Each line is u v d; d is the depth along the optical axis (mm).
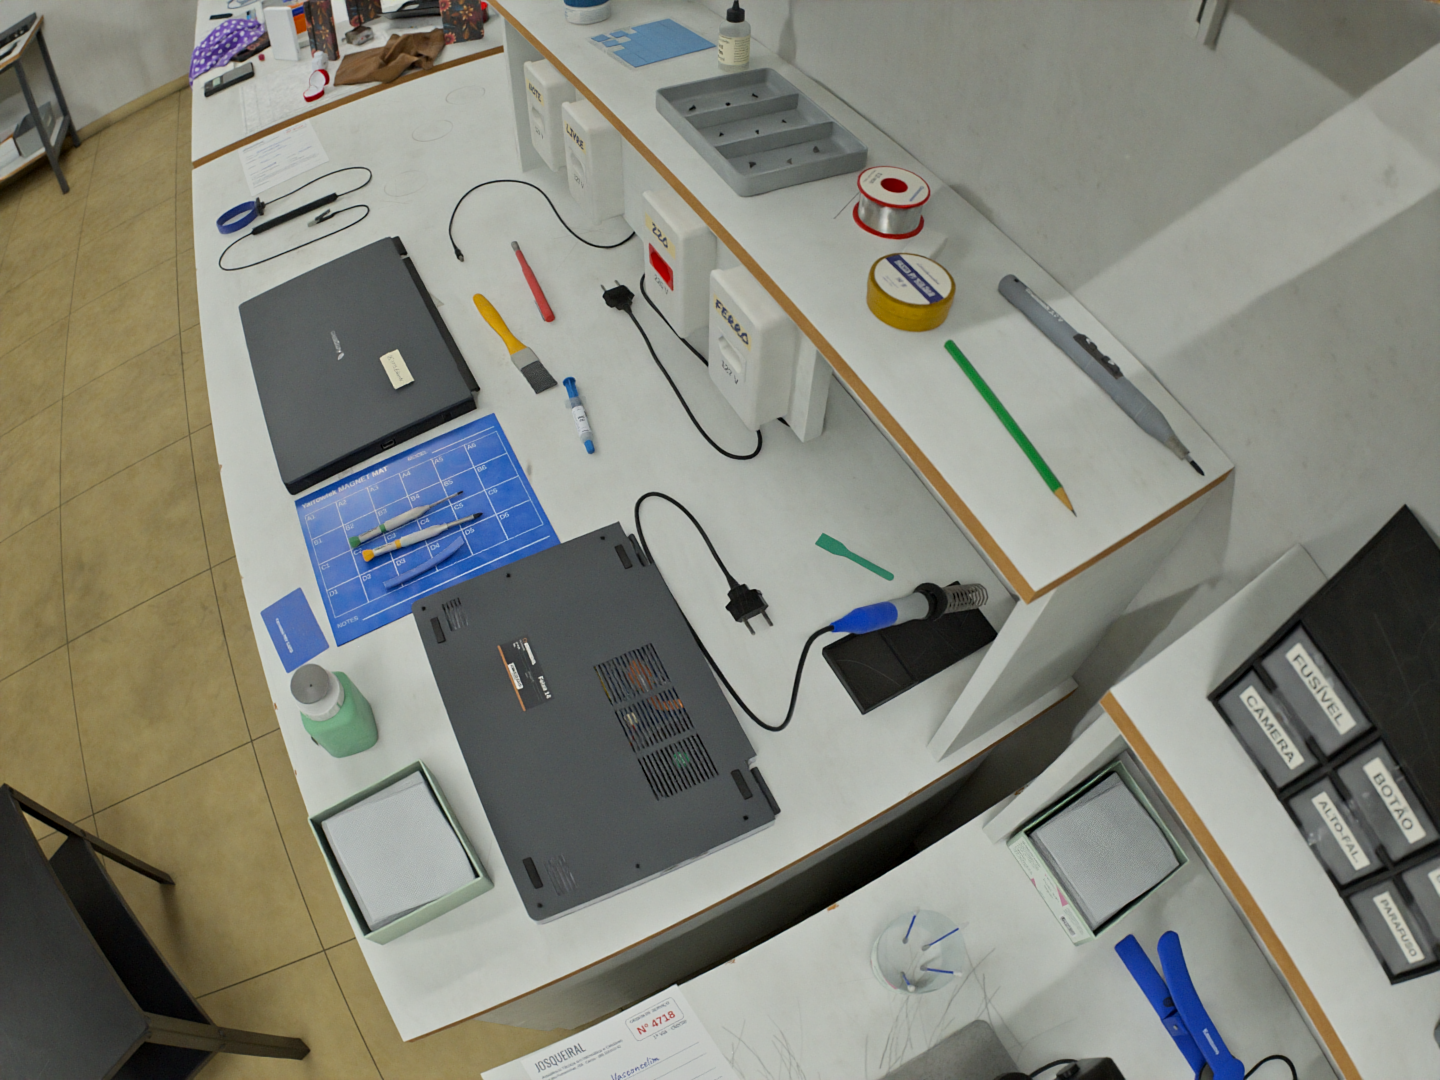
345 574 849
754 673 815
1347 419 433
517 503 904
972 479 517
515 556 870
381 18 1628
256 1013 1229
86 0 2383
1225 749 425
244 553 858
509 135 1299
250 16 1701
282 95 1428
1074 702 838
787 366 663
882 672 810
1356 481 443
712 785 731
